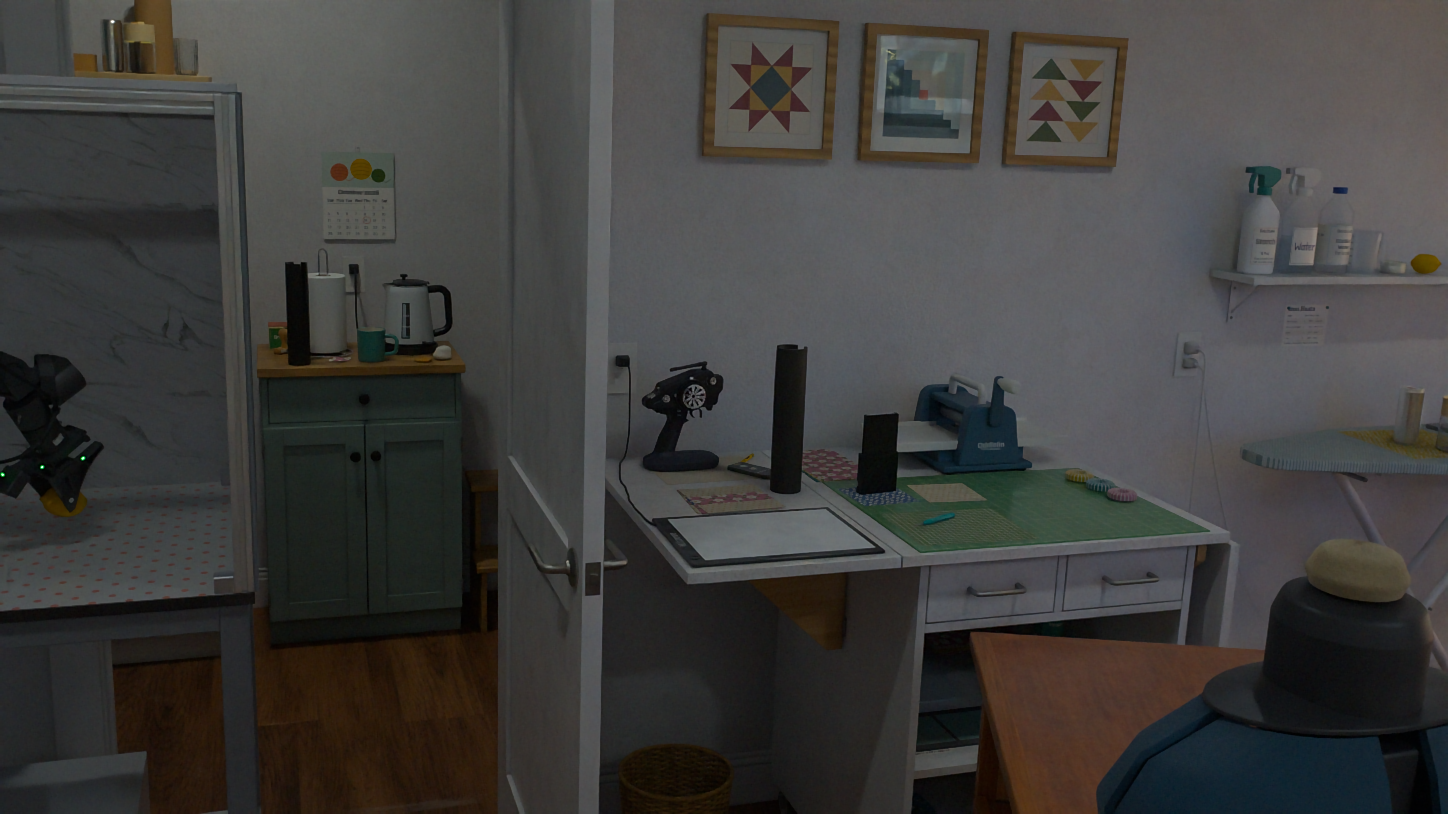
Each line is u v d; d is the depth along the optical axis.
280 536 4.102
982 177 3.224
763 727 3.364
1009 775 1.894
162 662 4.066
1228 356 3.558
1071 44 3.196
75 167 2.507
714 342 3.104
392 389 4.130
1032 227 3.295
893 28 3.050
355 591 4.211
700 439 3.145
